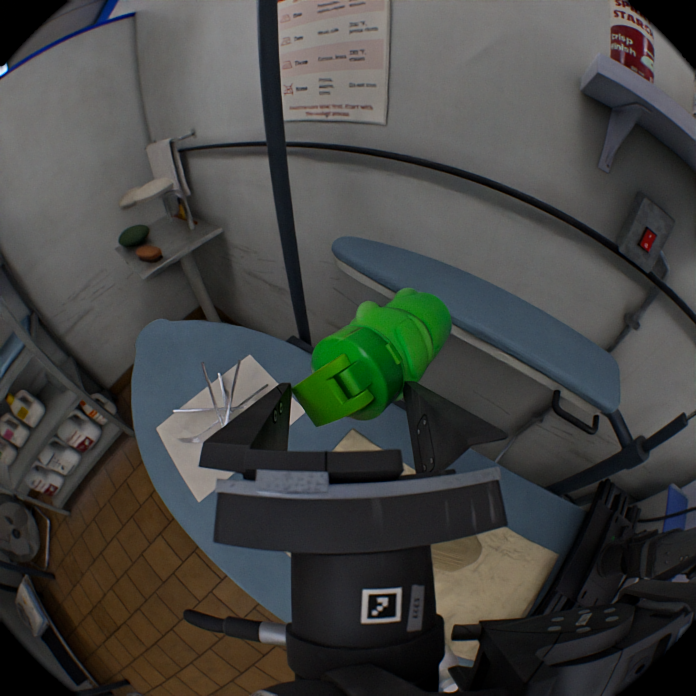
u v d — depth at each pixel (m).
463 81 0.278
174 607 0.702
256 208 0.837
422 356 0.193
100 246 0.992
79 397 0.876
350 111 0.431
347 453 0.083
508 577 0.269
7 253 0.473
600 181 0.250
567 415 0.295
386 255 0.453
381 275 0.424
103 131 0.642
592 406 0.296
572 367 0.307
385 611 0.055
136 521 0.968
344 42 0.302
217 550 0.310
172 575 0.823
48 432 0.724
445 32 0.213
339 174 0.574
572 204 0.314
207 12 0.271
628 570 0.131
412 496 0.078
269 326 1.429
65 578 0.532
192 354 0.545
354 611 0.055
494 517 0.071
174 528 0.992
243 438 0.093
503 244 0.459
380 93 0.370
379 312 0.200
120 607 0.585
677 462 0.321
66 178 0.617
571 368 0.306
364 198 0.586
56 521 0.778
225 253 1.195
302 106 0.470
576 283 0.397
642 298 0.298
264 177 0.713
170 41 0.382
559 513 0.323
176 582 0.802
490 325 0.354
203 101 0.582
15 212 0.429
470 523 0.070
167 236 0.992
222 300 1.647
